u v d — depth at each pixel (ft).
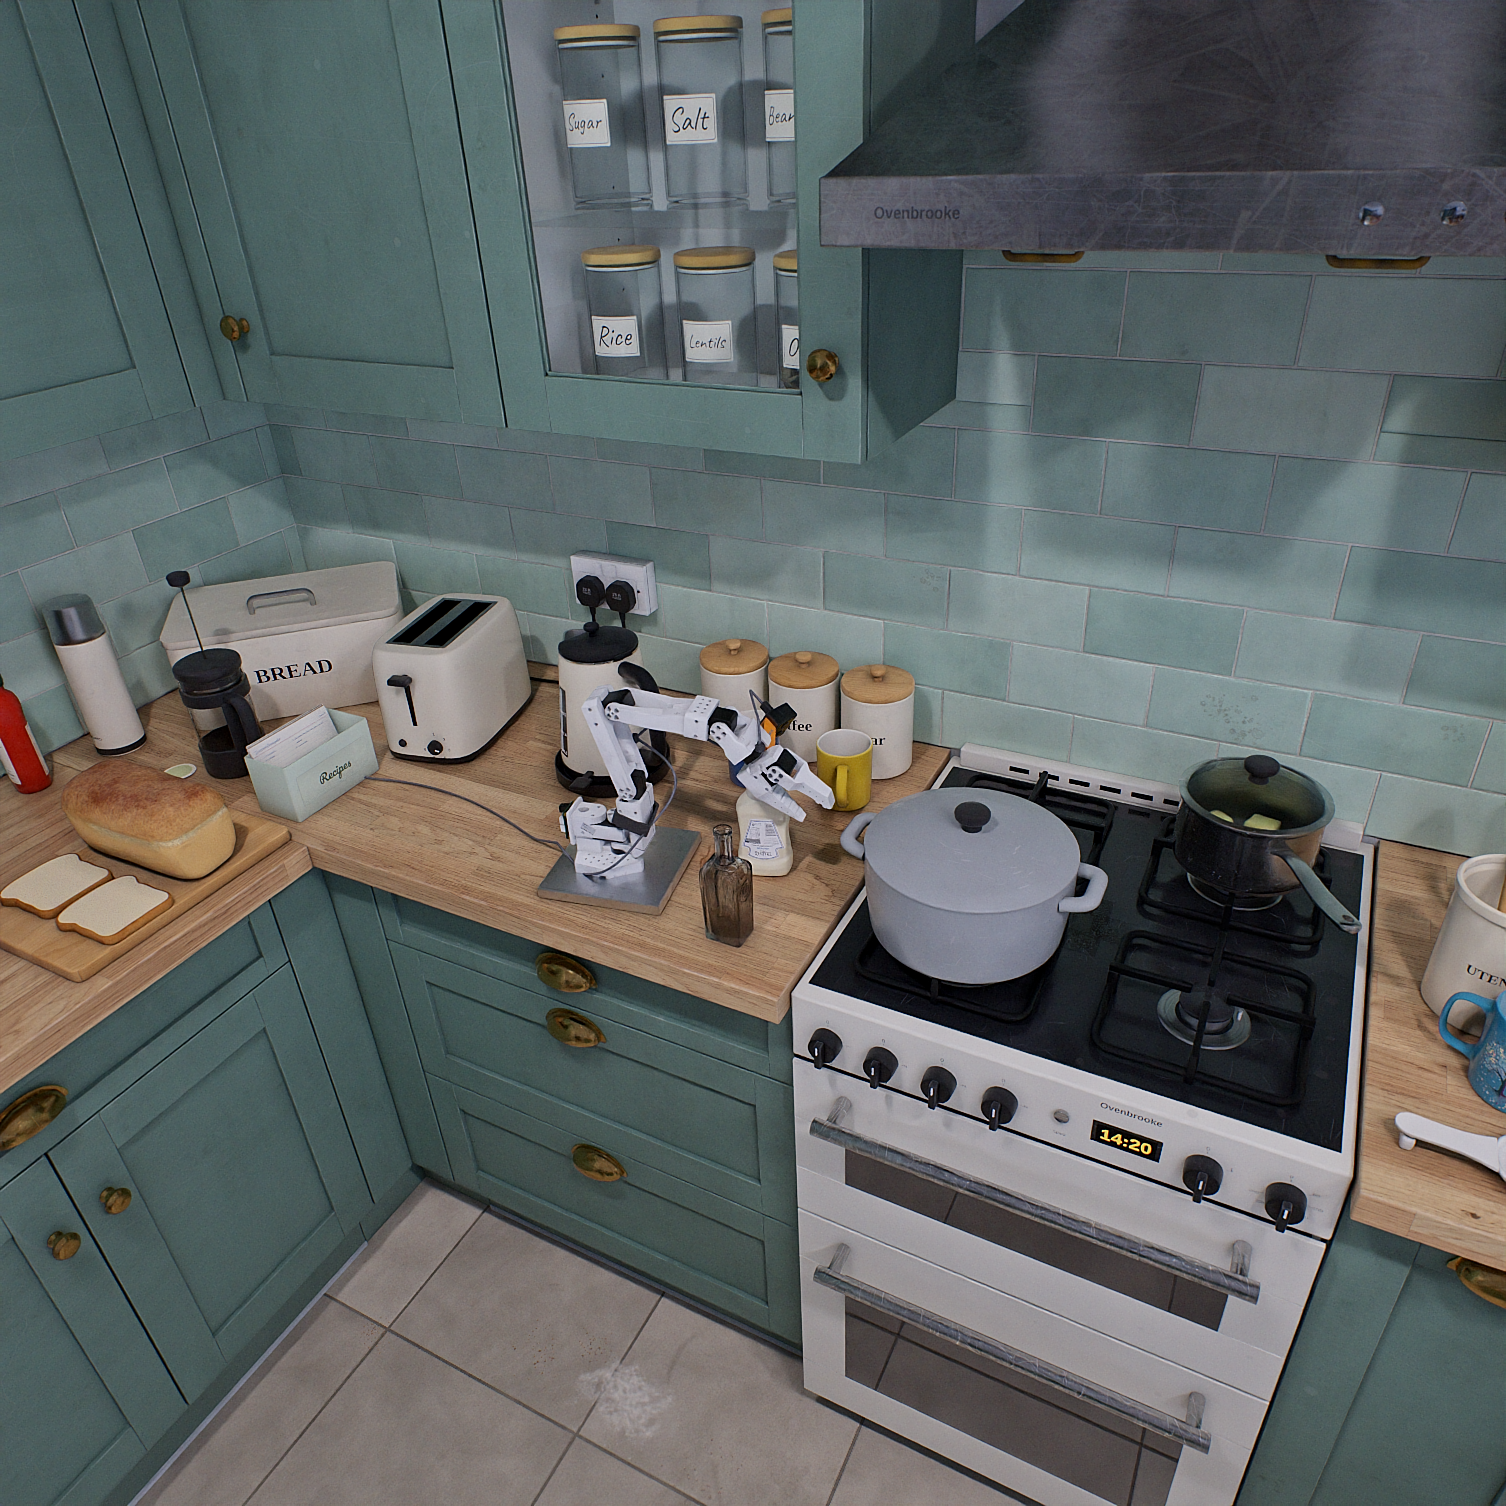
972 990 4.205
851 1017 4.145
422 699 5.559
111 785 4.834
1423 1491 4.057
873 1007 4.155
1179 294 4.202
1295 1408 4.121
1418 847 4.820
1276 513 4.416
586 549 6.159
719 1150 5.103
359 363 4.857
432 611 5.962
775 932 4.501
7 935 4.591
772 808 4.620
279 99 4.415
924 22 3.678
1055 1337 4.474
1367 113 2.570
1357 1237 3.599
